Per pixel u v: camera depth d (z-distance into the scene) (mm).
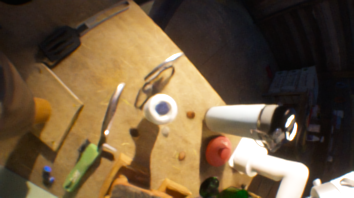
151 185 295
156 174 303
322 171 1173
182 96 330
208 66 1360
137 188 221
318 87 1929
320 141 1311
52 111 115
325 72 1829
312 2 963
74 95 151
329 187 82
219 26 1372
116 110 227
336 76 1685
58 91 119
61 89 123
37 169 95
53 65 106
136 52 232
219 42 1410
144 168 266
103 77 195
